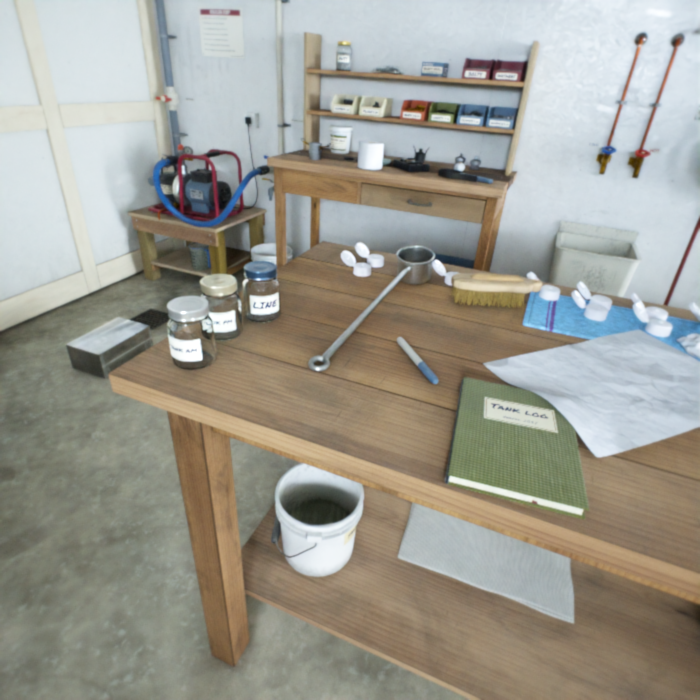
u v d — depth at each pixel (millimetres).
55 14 2314
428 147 2564
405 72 2442
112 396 2030
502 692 935
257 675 1133
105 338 2193
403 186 2211
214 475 831
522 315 957
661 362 820
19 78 2234
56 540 1416
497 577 1147
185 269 2954
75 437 1801
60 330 2488
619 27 2039
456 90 2389
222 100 2905
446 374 751
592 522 512
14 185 2331
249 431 636
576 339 880
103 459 1711
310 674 1141
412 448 598
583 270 2244
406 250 1089
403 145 2610
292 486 1180
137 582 1317
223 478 864
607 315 970
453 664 974
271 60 2679
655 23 1989
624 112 2166
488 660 985
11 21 2146
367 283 1057
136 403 1998
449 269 1163
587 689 948
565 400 676
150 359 741
